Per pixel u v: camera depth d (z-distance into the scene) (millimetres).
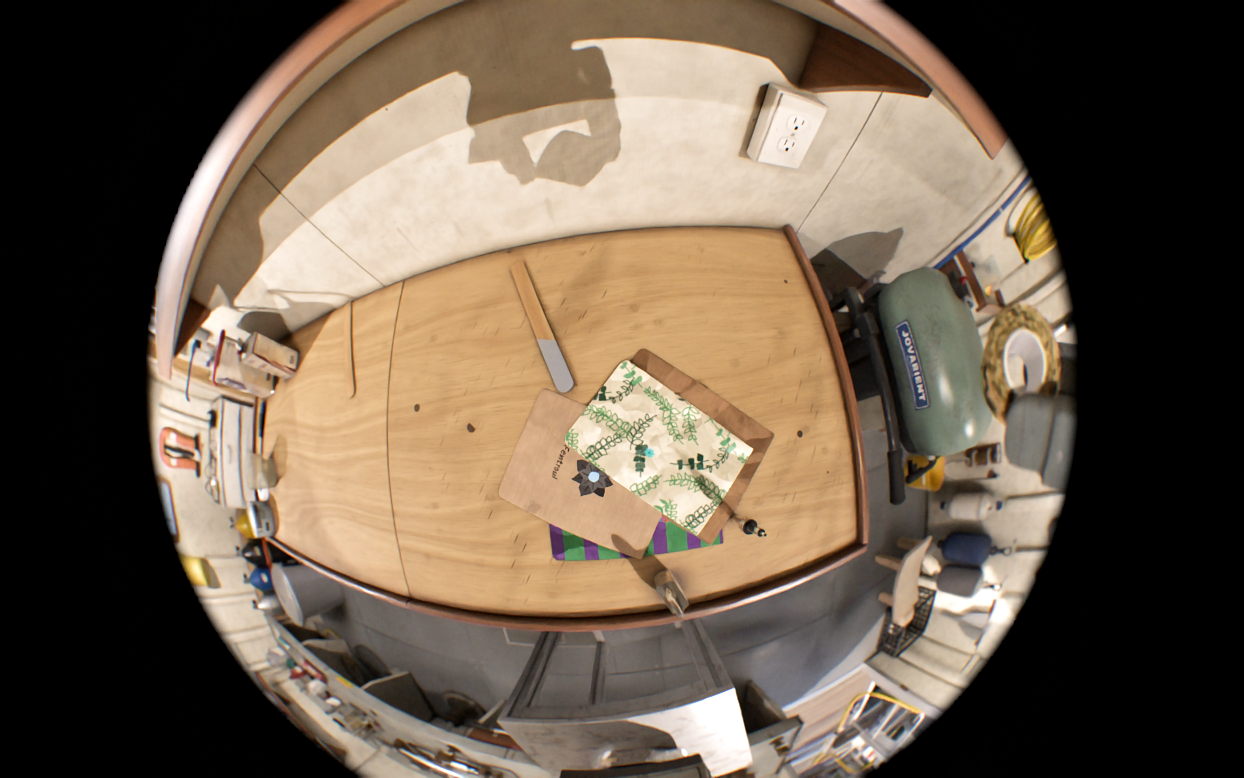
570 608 318
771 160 274
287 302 351
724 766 157
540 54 148
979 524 498
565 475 361
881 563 961
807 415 370
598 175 336
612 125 257
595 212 409
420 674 915
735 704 229
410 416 389
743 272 429
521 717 244
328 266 334
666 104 227
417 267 439
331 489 359
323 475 365
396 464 371
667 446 364
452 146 237
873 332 415
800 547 323
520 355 406
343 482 363
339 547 330
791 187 347
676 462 358
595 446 366
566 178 334
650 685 950
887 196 301
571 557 335
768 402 378
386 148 196
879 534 1071
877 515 1104
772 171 320
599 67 175
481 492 361
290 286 318
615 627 296
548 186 343
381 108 139
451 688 904
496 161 281
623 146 290
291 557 907
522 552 340
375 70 86
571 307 421
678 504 346
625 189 367
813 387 380
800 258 428
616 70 180
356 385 407
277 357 353
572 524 345
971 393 215
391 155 209
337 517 345
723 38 126
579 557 335
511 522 350
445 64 125
